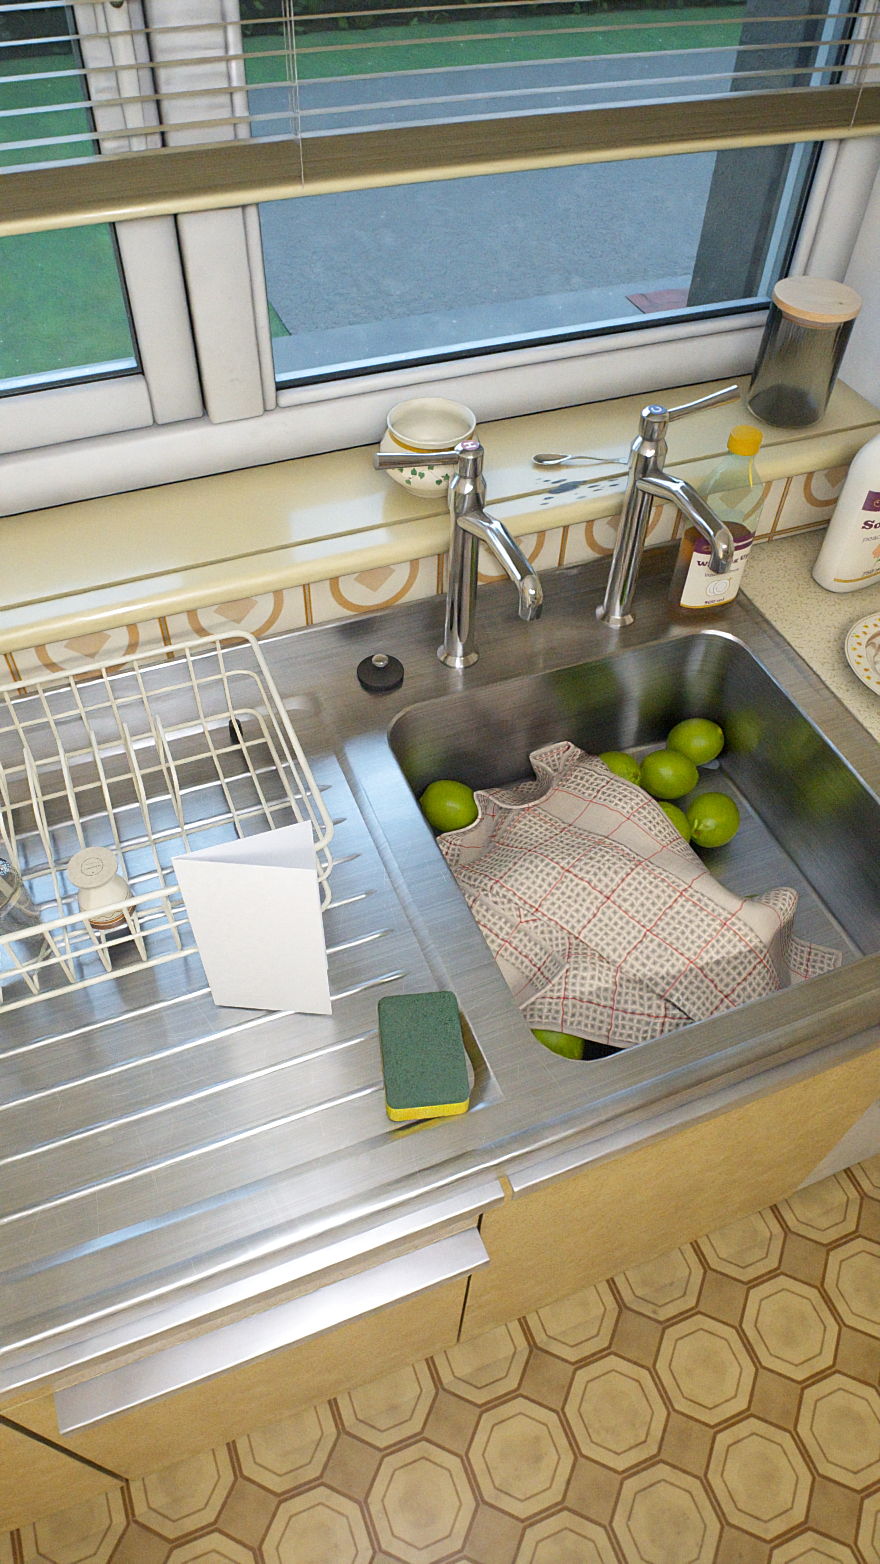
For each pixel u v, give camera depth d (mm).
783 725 1132
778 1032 847
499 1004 859
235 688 1097
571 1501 1360
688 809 1167
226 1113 798
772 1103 1048
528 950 1044
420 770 1159
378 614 1120
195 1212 742
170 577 979
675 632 1175
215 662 1080
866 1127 1450
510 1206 955
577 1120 794
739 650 1174
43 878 938
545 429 1171
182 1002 860
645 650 1166
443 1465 1385
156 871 943
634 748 1279
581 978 985
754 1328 1508
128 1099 803
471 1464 1387
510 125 851
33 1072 815
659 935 994
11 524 1029
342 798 1009
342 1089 814
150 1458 1194
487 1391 1447
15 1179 759
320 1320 902
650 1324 1509
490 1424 1419
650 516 1177
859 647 1139
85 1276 710
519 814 1123
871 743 1066
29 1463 1005
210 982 827
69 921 763
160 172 780
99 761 900
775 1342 1496
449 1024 816
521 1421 1423
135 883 937
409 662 1130
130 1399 856
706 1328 1507
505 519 1056
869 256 1172
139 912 890
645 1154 1002
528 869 1049
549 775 1186
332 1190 755
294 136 799
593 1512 1352
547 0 795
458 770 1185
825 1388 1456
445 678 1115
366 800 1001
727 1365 1475
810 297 1100
